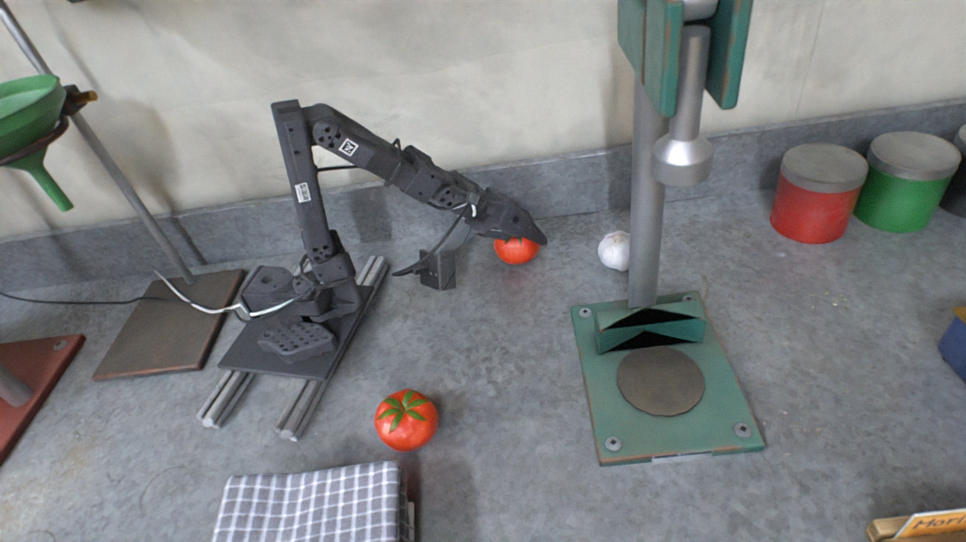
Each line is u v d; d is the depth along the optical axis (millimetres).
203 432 557
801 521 407
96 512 506
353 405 554
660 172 342
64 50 587
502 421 513
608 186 701
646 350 529
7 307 780
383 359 594
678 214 698
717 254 633
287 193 719
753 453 452
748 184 703
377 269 679
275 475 434
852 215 646
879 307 540
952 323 464
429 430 486
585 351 544
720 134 659
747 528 409
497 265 679
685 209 703
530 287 641
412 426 479
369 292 639
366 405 551
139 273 787
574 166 680
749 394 493
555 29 584
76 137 658
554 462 474
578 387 528
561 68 613
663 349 527
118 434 573
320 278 536
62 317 741
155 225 668
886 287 558
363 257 734
